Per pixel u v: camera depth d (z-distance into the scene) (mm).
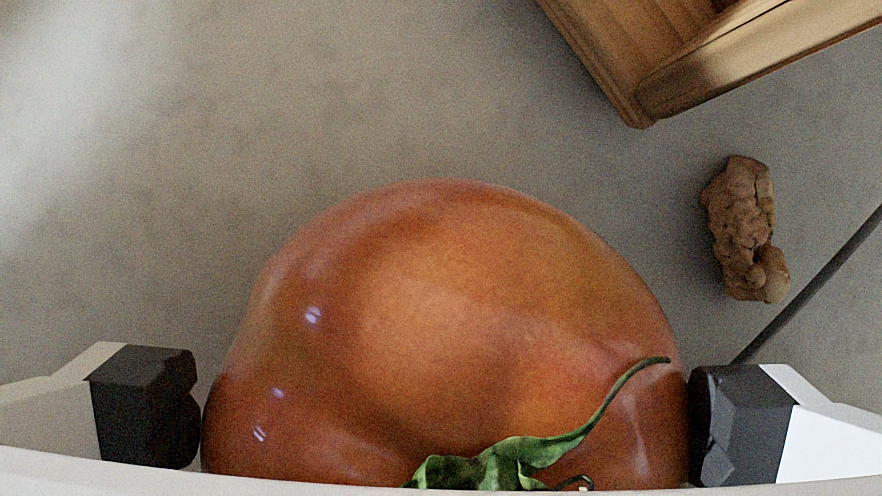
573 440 81
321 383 81
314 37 135
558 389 82
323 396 81
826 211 157
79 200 126
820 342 157
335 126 136
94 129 126
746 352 157
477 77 141
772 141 154
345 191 136
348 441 81
